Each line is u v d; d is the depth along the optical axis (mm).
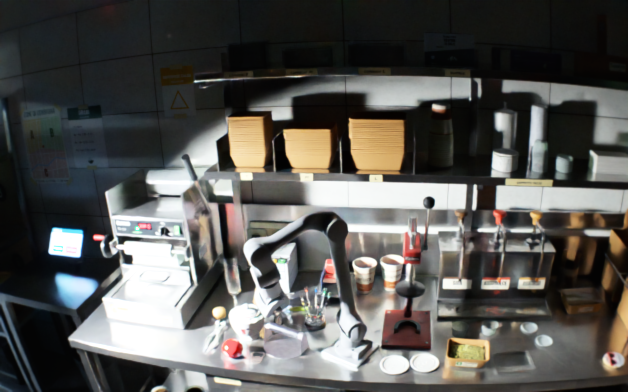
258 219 2050
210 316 1786
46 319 2633
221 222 2090
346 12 1711
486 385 1336
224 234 2109
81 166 2170
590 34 1535
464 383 1353
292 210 2006
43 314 2623
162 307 1669
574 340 1461
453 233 1847
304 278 2035
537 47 1609
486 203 1864
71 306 1876
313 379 1441
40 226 2368
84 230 2199
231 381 1529
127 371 2529
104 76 1984
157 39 1880
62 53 1982
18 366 2374
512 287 1722
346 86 1812
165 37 1871
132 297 1730
